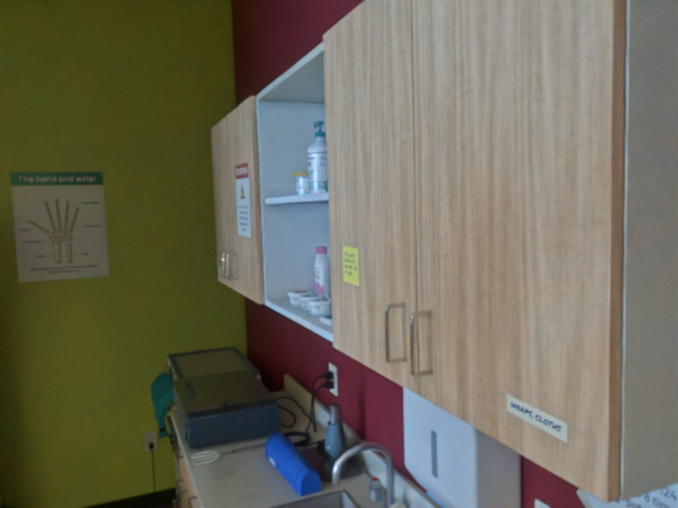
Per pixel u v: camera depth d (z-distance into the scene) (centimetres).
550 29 59.9
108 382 320.9
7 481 303.7
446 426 119.3
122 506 328.1
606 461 56.6
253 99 180.0
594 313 56.8
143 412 329.7
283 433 218.0
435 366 85.8
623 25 53.3
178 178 328.8
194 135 330.8
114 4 309.0
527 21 63.0
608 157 54.1
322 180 163.2
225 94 336.4
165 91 322.6
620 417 57.0
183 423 214.5
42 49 296.6
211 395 224.7
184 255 333.1
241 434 209.6
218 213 243.1
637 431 57.7
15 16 290.8
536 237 63.9
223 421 206.5
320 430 219.8
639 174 55.3
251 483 178.7
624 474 57.3
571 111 58.0
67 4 299.9
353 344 114.7
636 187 55.3
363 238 107.0
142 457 331.2
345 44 109.1
